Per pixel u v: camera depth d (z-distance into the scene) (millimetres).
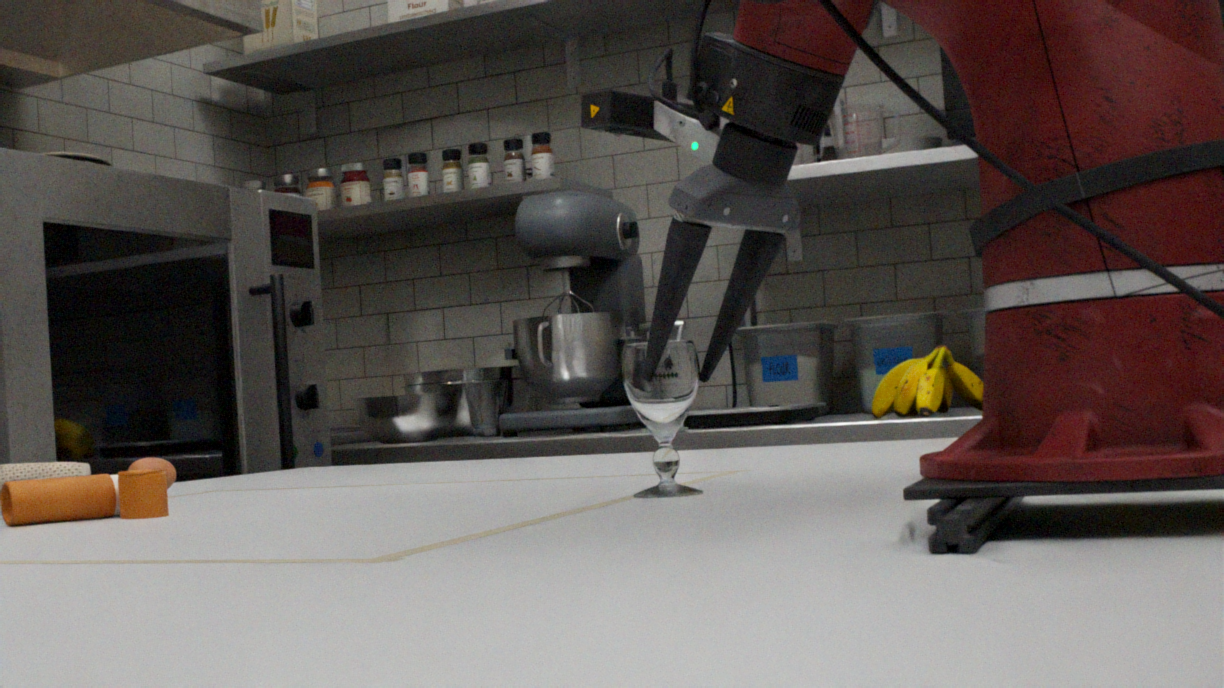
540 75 3264
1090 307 639
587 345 2669
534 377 2722
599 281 2905
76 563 821
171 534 1007
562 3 2922
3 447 1835
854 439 2228
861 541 678
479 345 3362
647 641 439
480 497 1216
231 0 2496
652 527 829
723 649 416
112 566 792
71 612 597
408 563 716
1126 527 653
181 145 3322
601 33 3183
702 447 2347
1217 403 615
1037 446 657
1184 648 363
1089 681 334
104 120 3087
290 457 2289
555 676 393
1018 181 654
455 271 3385
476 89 3343
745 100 968
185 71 3347
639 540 757
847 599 496
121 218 2047
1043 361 656
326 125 3542
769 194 1011
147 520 1179
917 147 2700
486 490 1314
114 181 2036
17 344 1852
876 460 1393
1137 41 641
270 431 2347
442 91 3385
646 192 3153
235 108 3518
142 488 1201
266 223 2372
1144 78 636
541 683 384
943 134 2845
